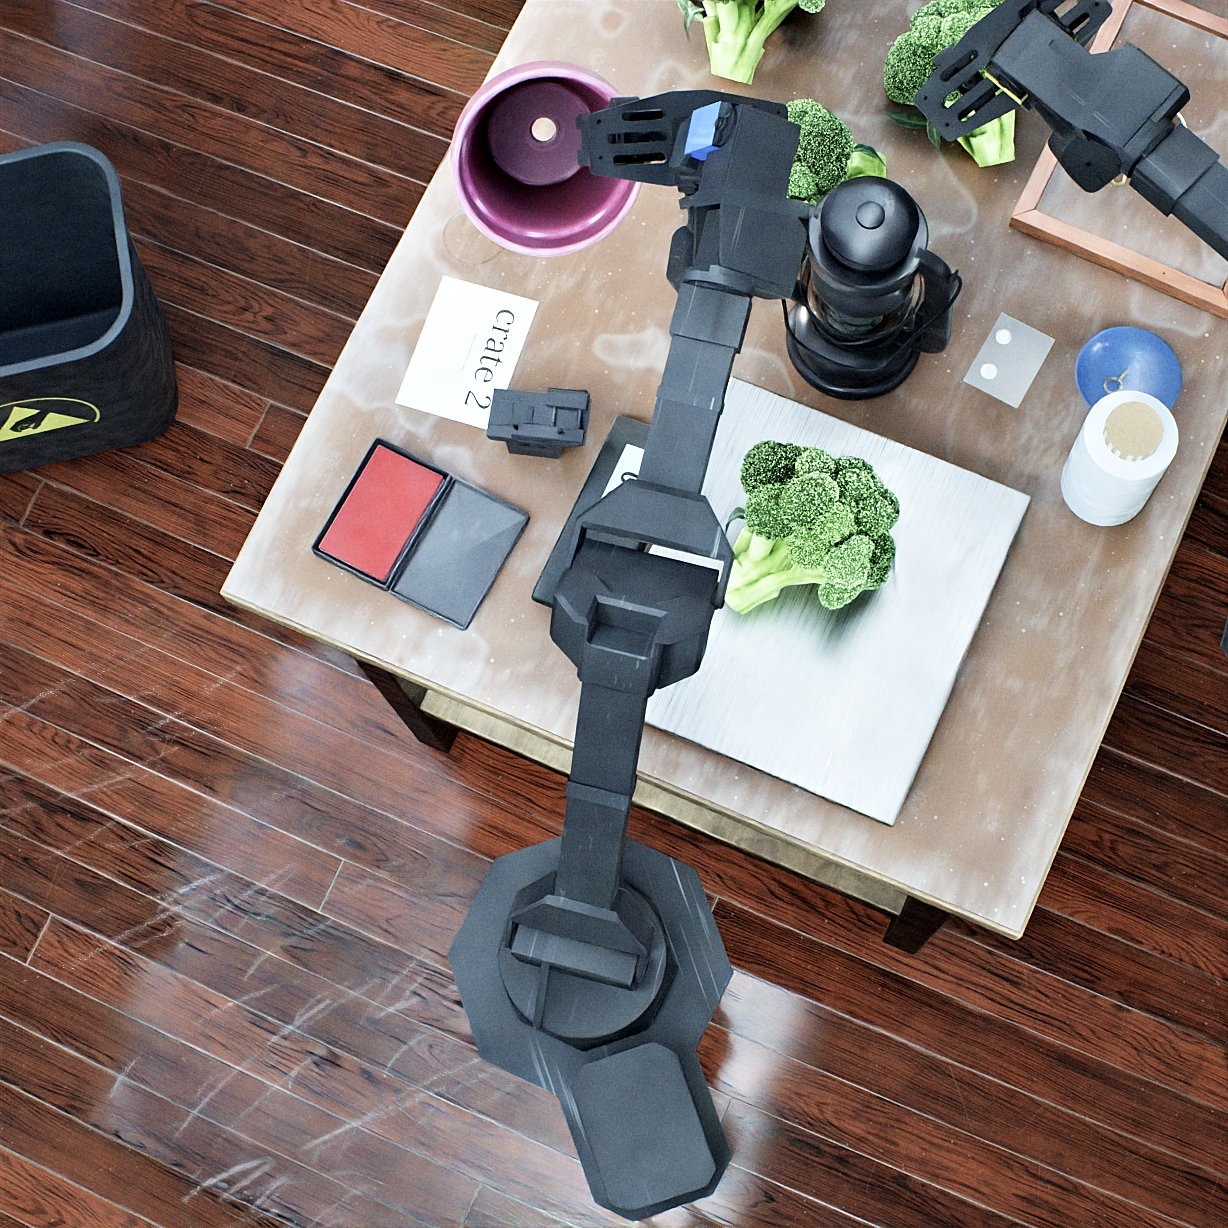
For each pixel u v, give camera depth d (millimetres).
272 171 2653
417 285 1778
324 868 2422
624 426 1718
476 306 1769
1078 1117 2305
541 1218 2308
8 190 2307
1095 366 1723
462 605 1701
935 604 1646
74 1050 2382
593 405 1742
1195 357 1725
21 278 2492
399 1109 2347
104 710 2484
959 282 1542
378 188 2639
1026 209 1745
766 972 2365
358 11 2707
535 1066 1598
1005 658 1669
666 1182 1527
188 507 2543
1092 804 2393
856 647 1641
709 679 1641
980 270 1755
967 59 1471
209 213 2643
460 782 2439
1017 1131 2304
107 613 2514
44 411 2362
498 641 1695
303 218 2634
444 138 2653
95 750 2472
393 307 1774
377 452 1726
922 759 1652
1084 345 1715
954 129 1470
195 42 2709
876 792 1611
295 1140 2343
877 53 1812
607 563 1336
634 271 1770
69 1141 2355
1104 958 2348
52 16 2733
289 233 2629
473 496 1724
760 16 1795
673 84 1814
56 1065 2378
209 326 2603
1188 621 2442
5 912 2427
